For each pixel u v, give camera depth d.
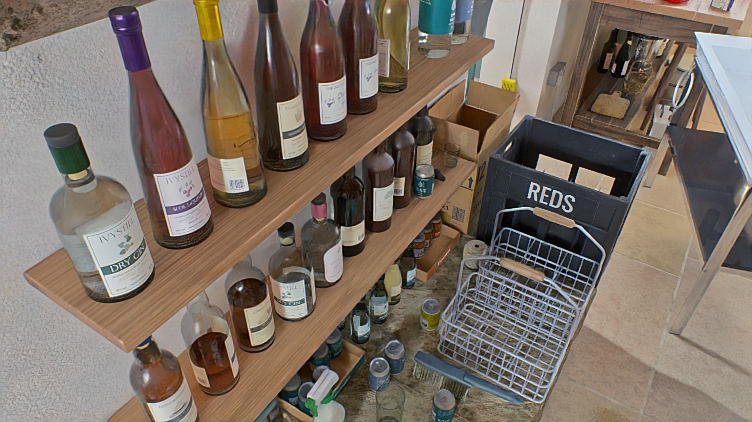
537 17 2.669
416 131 1.386
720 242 1.785
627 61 3.275
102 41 0.712
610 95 3.110
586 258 1.554
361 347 1.478
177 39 0.810
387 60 1.082
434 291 1.641
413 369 1.427
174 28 0.799
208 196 0.855
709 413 1.828
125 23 0.585
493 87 1.794
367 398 1.361
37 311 0.770
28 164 0.684
